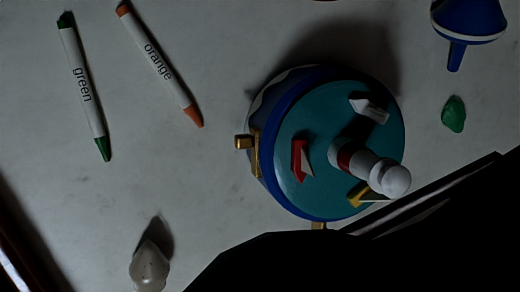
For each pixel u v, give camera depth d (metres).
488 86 0.378
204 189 0.330
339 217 0.303
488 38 0.313
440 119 0.373
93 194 0.308
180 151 0.318
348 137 0.285
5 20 0.269
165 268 0.314
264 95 0.308
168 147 0.315
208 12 0.301
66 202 0.305
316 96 0.275
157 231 0.328
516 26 0.372
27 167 0.292
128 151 0.308
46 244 0.308
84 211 0.309
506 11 0.365
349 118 0.285
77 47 0.278
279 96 0.284
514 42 0.375
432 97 0.365
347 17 0.329
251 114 0.312
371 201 0.286
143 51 0.289
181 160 0.320
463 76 0.369
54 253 0.311
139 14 0.289
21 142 0.288
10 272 0.281
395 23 0.341
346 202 0.300
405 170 0.231
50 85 0.285
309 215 0.302
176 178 0.322
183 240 0.335
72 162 0.299
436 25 0.325
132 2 0.286
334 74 0.284
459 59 0.349
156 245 0.314
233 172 0.333
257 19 0.311
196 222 0.334
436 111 0.370
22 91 0.281
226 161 0.329
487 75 0.375
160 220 0.326
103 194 0.310
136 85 0.299
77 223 0.310
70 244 0.312
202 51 0.306
